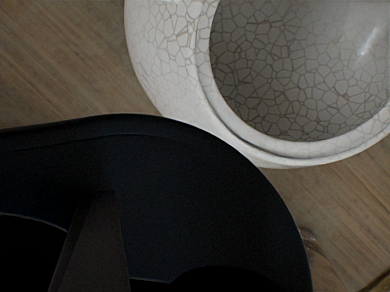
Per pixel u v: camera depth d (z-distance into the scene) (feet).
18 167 0.317
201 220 0.380
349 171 1.499
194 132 0.373
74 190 0.337
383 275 1.583
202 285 0.393
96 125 0.340
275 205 0.401
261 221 0.398
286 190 1.496
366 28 1.376
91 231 0.286
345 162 1.492
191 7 1.088
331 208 1.520
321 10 1.368
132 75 1.387
